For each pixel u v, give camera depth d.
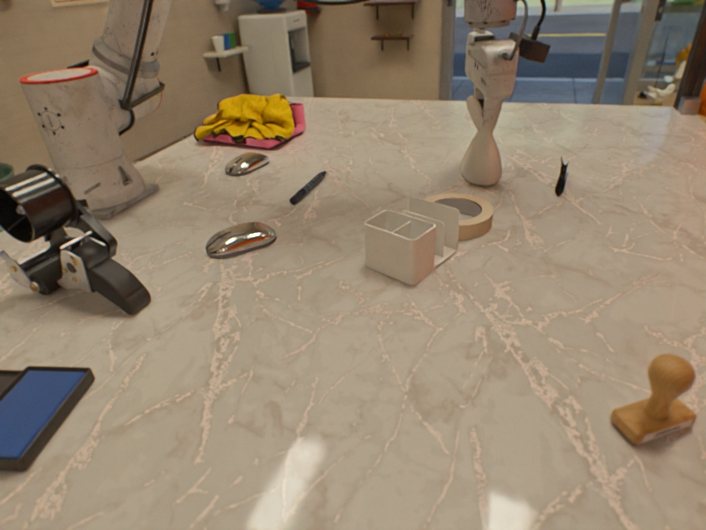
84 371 0.486
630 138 1.037
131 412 0.451
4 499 0.381
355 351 0.507
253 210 0.822
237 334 0.541
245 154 0.999
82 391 0.469
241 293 0.610
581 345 0.496
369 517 0.353
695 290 0.566
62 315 0.589
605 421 0.414
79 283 0.588
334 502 0.364
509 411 0.429
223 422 0.435
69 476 0.396
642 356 0.478
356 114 1.325
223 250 0.681
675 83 2.836
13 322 0.582
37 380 0.474
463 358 0.489
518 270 0.622
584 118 1.181
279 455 0.402
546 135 1.084
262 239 0.701
